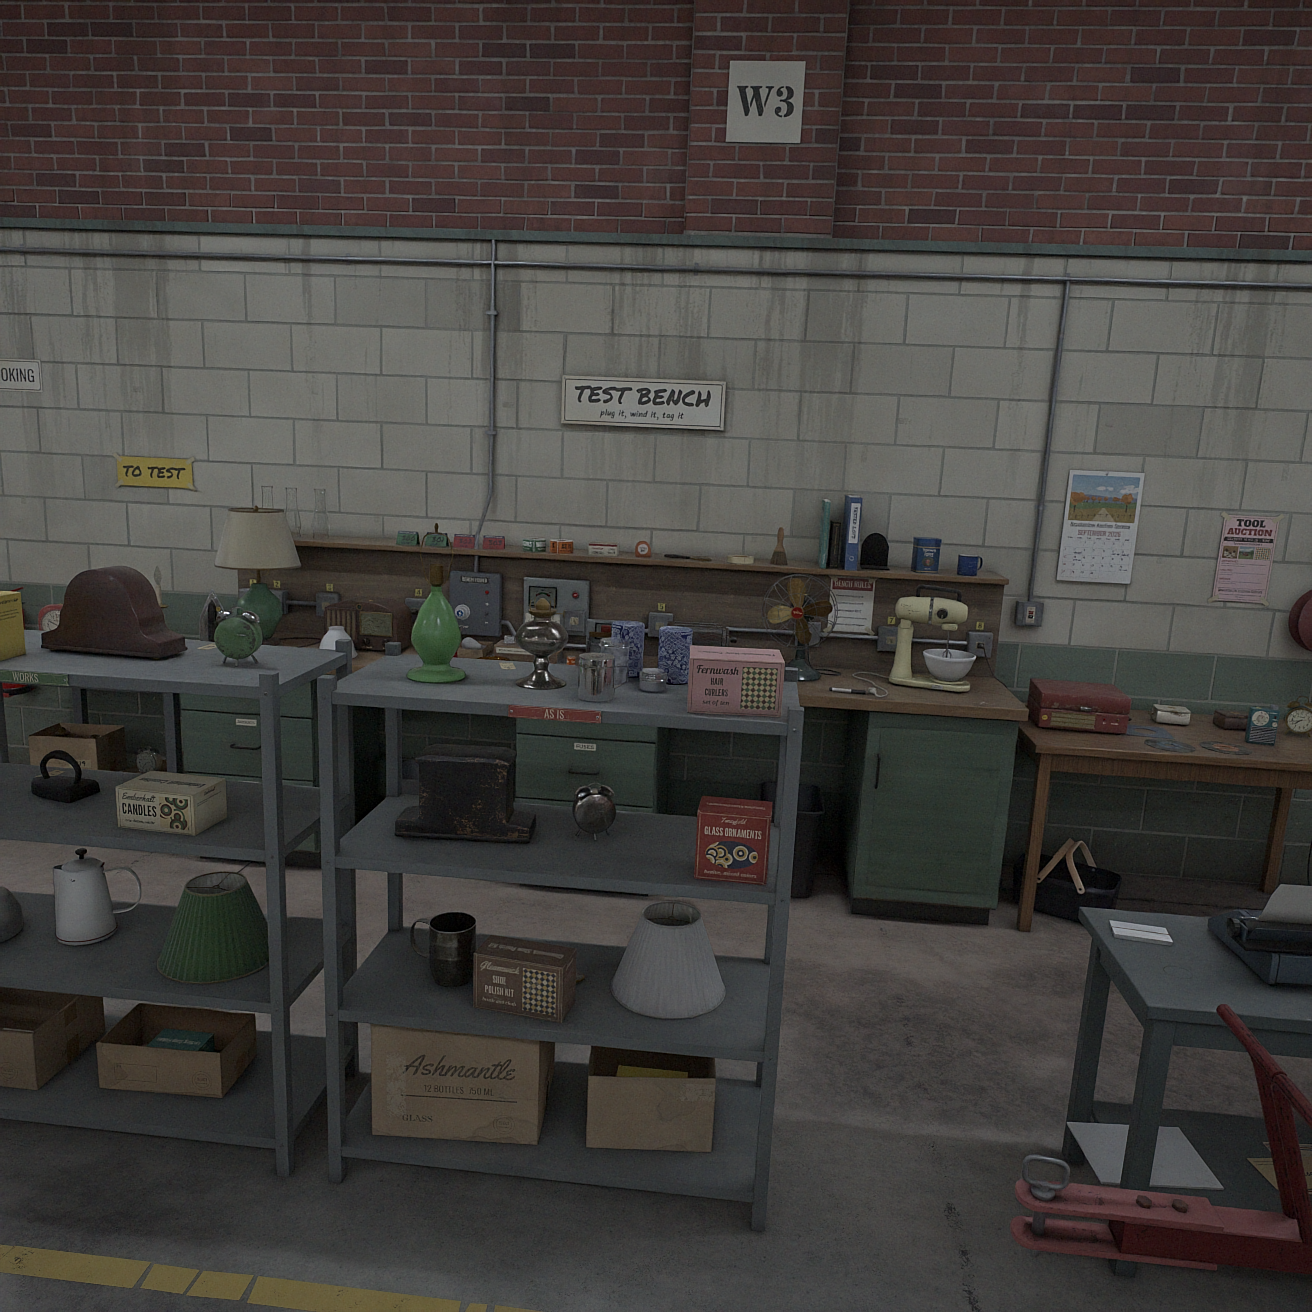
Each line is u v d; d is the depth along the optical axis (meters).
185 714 4.111
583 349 4.382
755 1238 2.359
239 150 4.462
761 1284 2.229
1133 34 4.028
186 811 2.373
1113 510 4.279
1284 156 4.054
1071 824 4.571
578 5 4.213
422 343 4.447
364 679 2.353
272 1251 2.259
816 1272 2.268
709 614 4.331
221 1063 2.593
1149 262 4.087
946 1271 2.287
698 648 2.265
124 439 4.670
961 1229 2.415
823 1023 3.267
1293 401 4.135
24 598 4.877
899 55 4.123
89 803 2.557
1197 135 4.070
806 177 4.156
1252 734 3.934
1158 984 2.220
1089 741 3.871
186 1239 2.281
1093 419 4.226
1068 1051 3.172
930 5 4.081
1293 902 2.226
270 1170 2.506
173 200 4.535
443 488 4.563
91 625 2.456
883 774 3.861
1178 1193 2.335
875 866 3.936
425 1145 2.471
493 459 4.515
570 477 4.498
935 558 4.180
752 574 4.279
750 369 4.327
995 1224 2.436
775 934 2.230
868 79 4.156
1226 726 4.133
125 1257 2.224
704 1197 2.481
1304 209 4.083
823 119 4.108
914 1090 2.940
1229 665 4.365
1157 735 4.001
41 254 4.542
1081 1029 2.613
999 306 4.178
